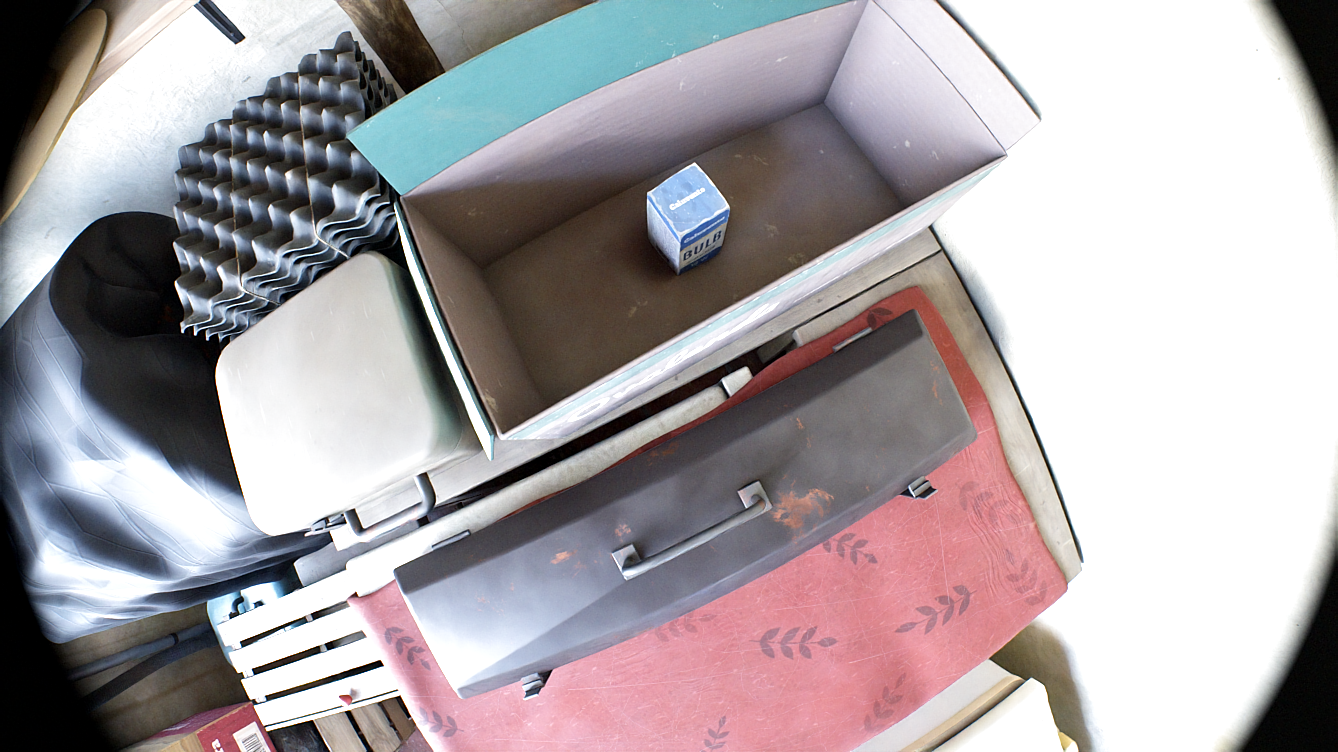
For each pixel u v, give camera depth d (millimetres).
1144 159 261
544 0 857
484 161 382
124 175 573
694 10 344
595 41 329
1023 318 488
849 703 462
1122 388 372
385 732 981
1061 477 510
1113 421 396
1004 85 340
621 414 529
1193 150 217
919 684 470
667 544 414
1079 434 455
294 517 367
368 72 459
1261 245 192
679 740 456
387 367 395
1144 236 291
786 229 564
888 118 504
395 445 383
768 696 467
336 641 884
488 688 410
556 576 407
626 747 453
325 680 810
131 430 341
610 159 490
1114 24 227
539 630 397
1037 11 282
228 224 373
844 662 473
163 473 376
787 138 588
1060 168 348
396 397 390
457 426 428
